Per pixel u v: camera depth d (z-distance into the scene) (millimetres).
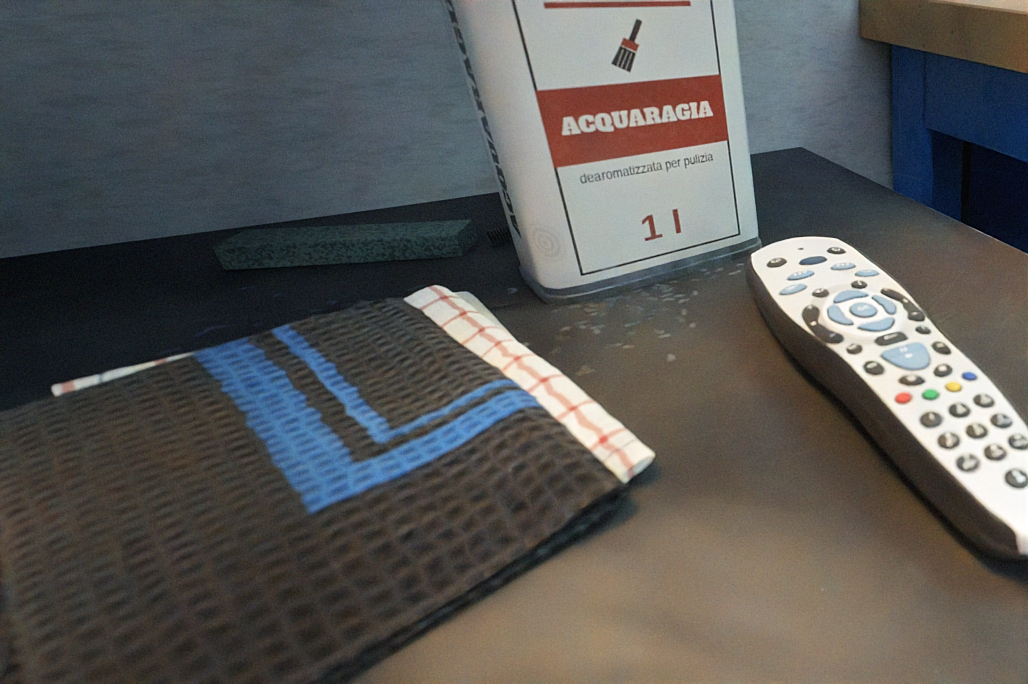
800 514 211
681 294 337
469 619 172
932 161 668
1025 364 295
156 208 368
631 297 332
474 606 176
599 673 161
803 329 260
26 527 172
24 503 179
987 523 185
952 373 235
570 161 299
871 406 223
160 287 317
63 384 226
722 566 191
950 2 498
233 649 151
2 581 159
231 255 333
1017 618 181
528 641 168
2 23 317
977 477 195
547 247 307
